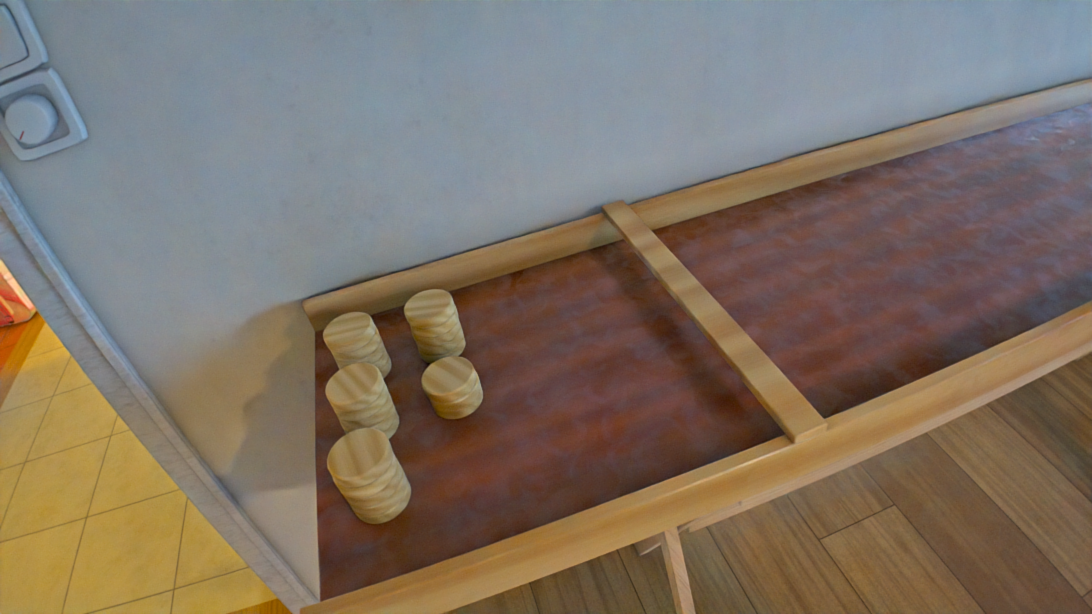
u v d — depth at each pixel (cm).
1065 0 83.0
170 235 64.6
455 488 51.8
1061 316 50.9
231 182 63.5
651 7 66.5
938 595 103.0
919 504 117.8
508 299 71.7
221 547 134.2
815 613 105.1
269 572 99.9
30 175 56.2
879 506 119.3
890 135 82.2
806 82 78.1
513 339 65.9
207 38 55.1
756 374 50.3
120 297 66.6
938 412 50.5
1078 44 89.1
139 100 56.1
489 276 75.4
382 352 63.0
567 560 45.0
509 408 58.1
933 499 118.1
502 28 63.1
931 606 101.7
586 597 114.6
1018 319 56.8
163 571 130.5
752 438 51.3
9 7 46.8
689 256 73.2
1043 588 99.1
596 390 58.3
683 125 76.4
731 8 69.2
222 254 67.7
